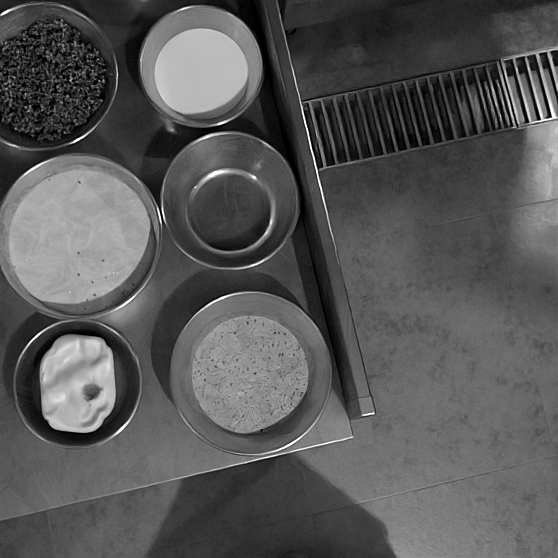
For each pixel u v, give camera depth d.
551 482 2.555
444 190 2.653
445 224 2.640
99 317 1.619
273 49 1.661
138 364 1.659
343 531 2.515
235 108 1.748
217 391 1.681
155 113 1.770
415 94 2.780
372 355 2.582
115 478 1.676
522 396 2.584
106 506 2.498
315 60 2.689
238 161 1.744
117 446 1.684
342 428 1.705
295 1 2.359
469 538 2.526
